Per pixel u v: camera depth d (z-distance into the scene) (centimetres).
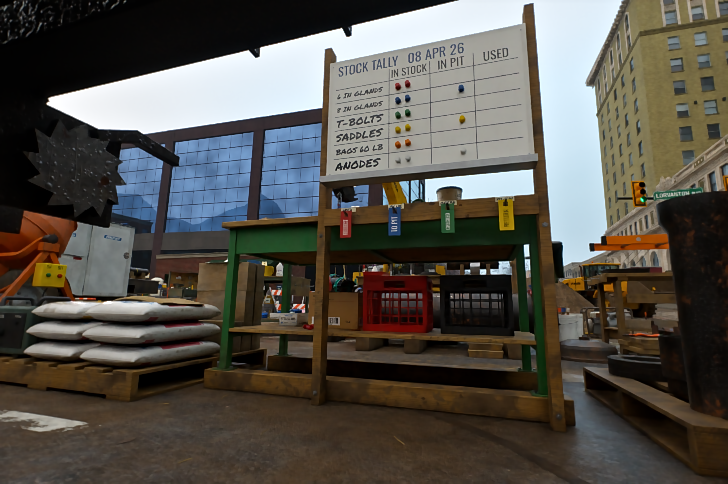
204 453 101.2
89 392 160.9
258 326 204.4
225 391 174.1
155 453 100.7
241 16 22.9
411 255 202.0
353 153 165.9
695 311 109.2
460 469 93.8
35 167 30.0
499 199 141.5
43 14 33.7
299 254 205.1
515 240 150.3
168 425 124.1
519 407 136.9
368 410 146.0
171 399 157.9
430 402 147.0
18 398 155.5
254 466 93.6
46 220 266.4
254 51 30.3
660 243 355.3
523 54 149.3
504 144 145.4
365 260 226.8
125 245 544.2
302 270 2263.4
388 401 152.2
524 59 148.8
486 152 147.1
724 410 101.6
